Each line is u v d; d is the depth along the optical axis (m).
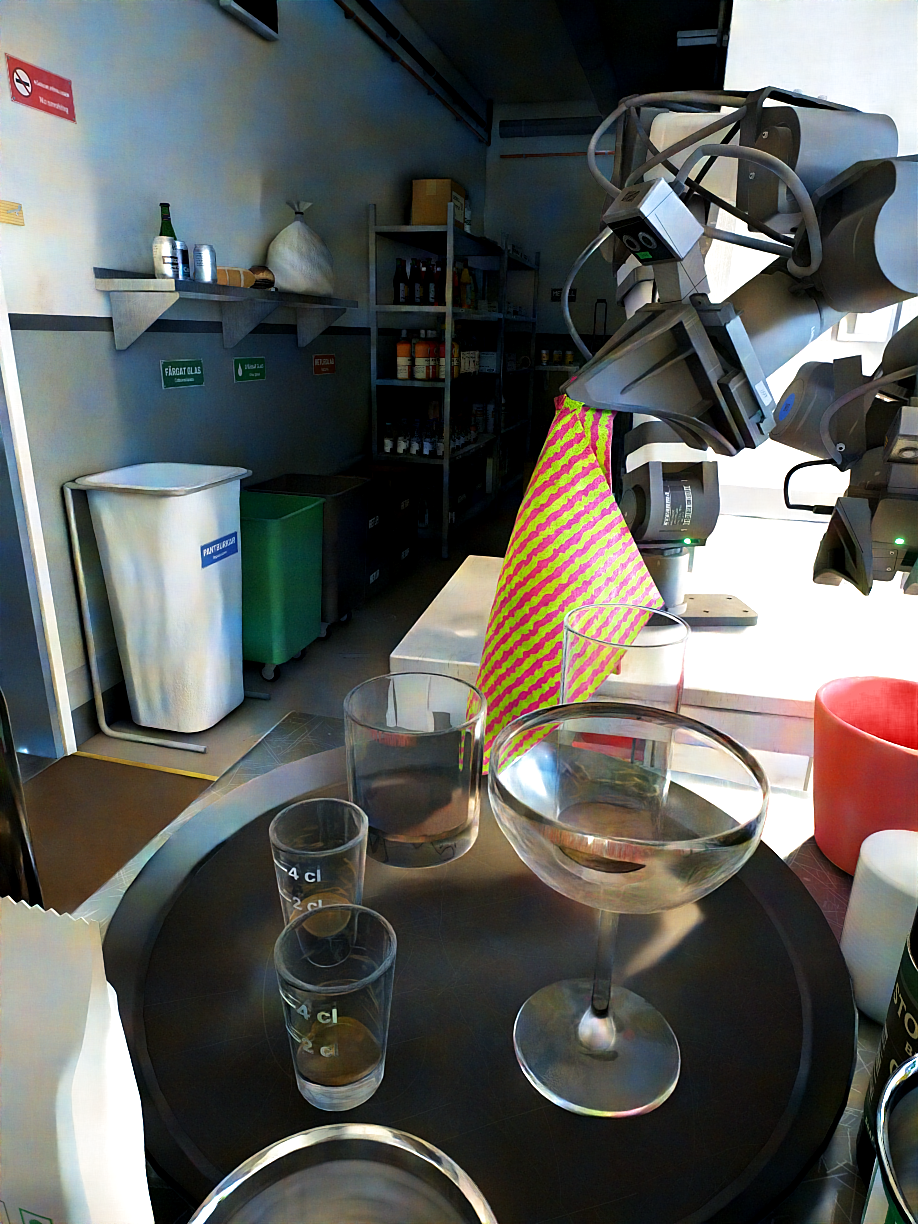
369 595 3.673
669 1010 0.360
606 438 0.481
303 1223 0.212
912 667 0.674
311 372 3.563
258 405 3.152
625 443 0.744
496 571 0.920
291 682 2.834
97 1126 0.162
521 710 0.514
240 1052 0.334
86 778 2.202
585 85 5.311
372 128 3.902
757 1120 0.310
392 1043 0.340
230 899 0.424
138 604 2.278
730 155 0.446
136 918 0.397
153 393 2.523
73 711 2.333
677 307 0.470
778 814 0.521
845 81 1.340
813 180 0.481
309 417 3.593
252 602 2.662
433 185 3.861
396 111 4.169
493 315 4.823
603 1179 0.287
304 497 2.888
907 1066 0.226
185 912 0.414
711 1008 0.362
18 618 2.159
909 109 1.328
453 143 5.135
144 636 2.311
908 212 0.419
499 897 0.430
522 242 6.027
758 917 0.420
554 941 0.400
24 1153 0.158
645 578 0.521
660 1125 0.308
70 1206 0.163
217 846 0.468
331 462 3.875
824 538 0.617
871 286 0.435
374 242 3.975
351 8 3.544
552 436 0.483
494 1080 0.324
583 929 0.408
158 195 2.441
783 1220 0.280
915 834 0.371
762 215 0.499
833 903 0.439
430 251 4.826
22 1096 0.154
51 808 2.062
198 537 2.222
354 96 3.671
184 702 2.364
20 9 1.893
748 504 1.596
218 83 2.669
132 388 2.425
